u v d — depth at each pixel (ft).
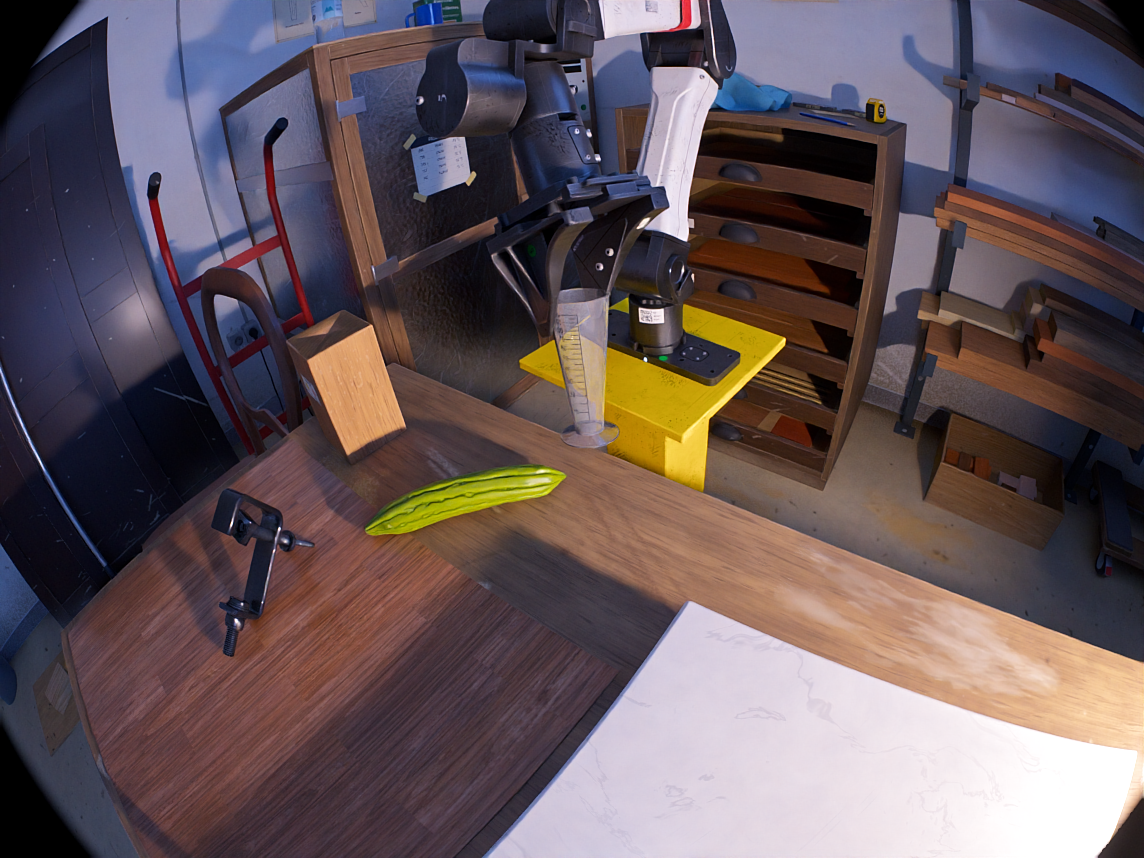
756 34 4.088
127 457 4.139
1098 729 0.670
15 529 2.841
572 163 1.121
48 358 3.087
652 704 0.956
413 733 1.033
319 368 1.577
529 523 1.554
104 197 3.278
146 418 4.377
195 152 4.256
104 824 1.721
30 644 3.078
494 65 0.948
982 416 4.833
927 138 3.716
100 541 3.871
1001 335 3.601
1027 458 4.208
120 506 4.100
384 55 3.302
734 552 1.405
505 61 0.967
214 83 4.046
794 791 0.761
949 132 3.529
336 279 4.387
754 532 1.451
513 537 1.515
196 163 4.347
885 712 0.850
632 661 1.178
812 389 4.587
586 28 0.992
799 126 2.943
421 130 3.951
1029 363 3.135
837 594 1.249
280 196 4.283
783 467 4.912
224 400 3.987
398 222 4.160
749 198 4.703
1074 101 2.081
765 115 3.114
